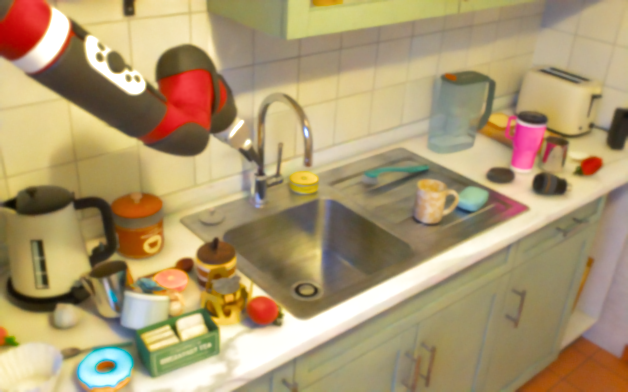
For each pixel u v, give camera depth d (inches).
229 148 68.78
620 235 96.86
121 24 55.60
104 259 54.49
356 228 69.24
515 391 96.02
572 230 75.70
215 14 61.20
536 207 72.03
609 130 88.50
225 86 45.66
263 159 66.63
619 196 95.35
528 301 80.63
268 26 53.92
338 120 78.05
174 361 46.22
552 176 73.72
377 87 80.26
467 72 83.08
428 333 65.91
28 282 50.75
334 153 78.96
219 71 64.11
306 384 55.09
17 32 29.71
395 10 59.47
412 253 62.16
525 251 73.87
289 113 72.42
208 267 54.26
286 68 69.53
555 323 90.18
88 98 33.68
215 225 64.55
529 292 79.69
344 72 75.47
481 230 66.54
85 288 53.62
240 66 65.52
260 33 65.47
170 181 65.50
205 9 60.30
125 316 48.25
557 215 72.04
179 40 59.82
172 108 37.87
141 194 57.88
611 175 80.70
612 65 92.10
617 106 93.12
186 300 53.87
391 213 69.24
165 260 58.84
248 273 57.51
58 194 50.84
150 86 36.38
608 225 97.92
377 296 55.85
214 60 63.17
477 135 89.94
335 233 72.10
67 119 55.82
